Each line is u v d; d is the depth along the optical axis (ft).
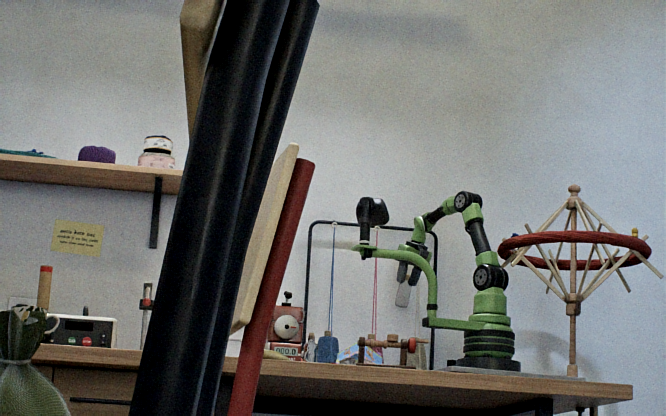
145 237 12.910
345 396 12.076
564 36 14.157
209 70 1.431
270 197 3.749
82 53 13.211
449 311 13.268
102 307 12.690
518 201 13.653
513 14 14.112
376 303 12.736
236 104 1.405
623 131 14.029
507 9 14.113
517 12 14.125
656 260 13.769
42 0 13.261
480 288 11.624
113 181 12.620
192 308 1.341
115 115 13.128
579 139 13.923
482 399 11.635
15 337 3.871
